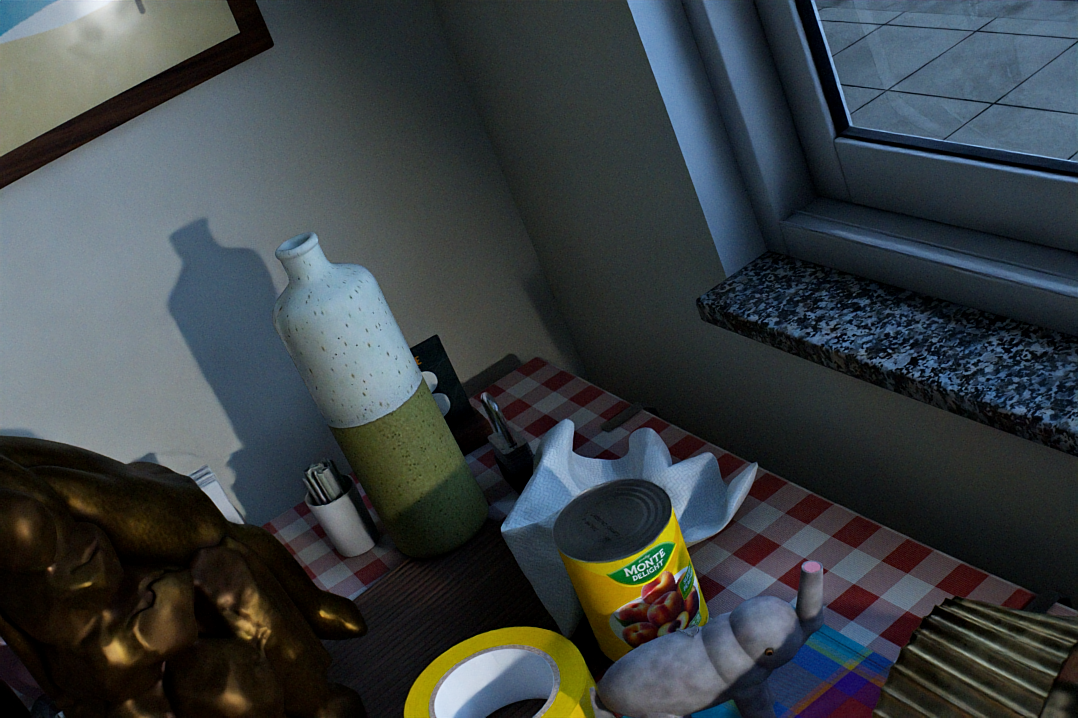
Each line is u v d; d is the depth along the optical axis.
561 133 1.110
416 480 0.935
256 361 1.147
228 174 1.119
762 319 0.908
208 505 0.764
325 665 0.819
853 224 0.922
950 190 0.850
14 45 0.987
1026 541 0.812
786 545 0.847
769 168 0.961
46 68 1.004
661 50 0.936
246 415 1.146
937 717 0.544
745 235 0.994
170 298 1.099
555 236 1.229
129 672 0.656
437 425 0.952
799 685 0.715
